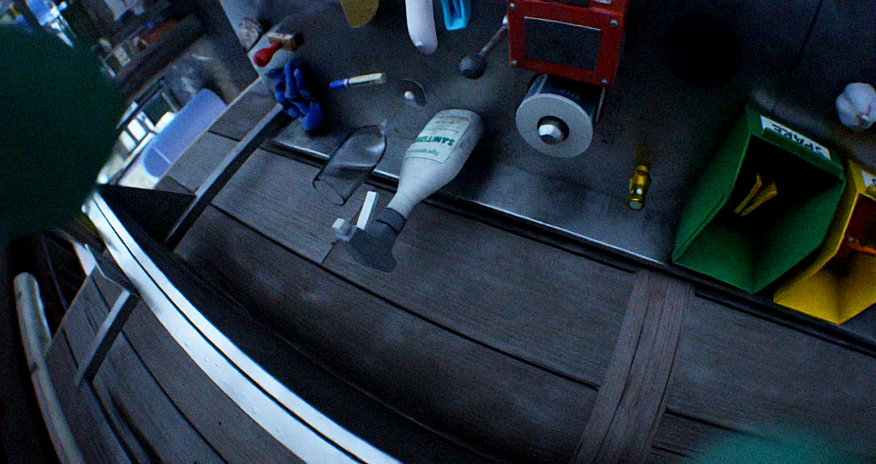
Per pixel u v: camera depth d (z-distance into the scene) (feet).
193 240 2.158
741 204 1.148
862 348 1.002
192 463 1.284
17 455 1.050
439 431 1.330
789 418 0.990
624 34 0.922
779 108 0.861
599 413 1.254
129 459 1.081
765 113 0.912
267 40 1.919
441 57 1.501
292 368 0.836
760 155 1.030
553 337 1.493
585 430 1.233
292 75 1.984
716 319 1.370
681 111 1.126
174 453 1.313
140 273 0.793
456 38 1.378
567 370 1.398
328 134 2.292
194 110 9.412
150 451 1.312
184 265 1.474
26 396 1.398
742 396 1.133
